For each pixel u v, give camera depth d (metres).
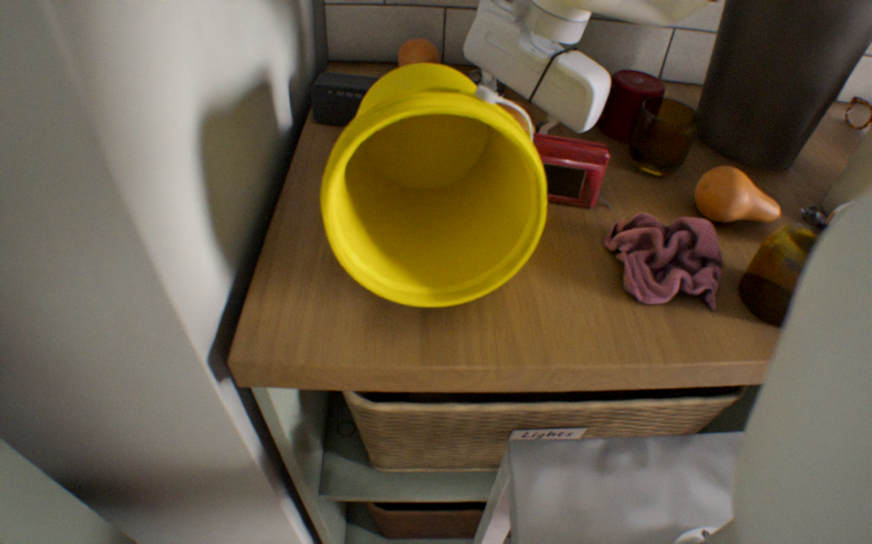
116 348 0.394
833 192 0.600
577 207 0.588
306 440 0.652
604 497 0.469
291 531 0.738
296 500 0.743
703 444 0.512
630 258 0.494
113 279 0.336
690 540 0.430
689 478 0.484
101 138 0.259
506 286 0.491
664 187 0.632
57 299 0.349
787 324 0.208
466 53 0.650
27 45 0.218
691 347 0.450
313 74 0.822
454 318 0.460
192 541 0.790
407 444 0.674
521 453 0.499
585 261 0.523
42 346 0.391
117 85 0.269
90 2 0.237
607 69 0.863
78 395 0.448
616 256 0.525
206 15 0.384
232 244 0.478
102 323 0.370
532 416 0.606
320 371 0.421
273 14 0.571
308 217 0.547
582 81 0.557
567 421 0.627
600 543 0.437
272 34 0.574
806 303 0.192
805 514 0.182
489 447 0.689
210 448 0.527
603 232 0.559
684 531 0.437
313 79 0.825
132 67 0.283
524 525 0.447
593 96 0.561
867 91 0.885
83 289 0.342
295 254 0.506
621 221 0.540
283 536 0.758
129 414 0.474
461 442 0.671
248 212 0.523
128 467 0.568
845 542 0.167
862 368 0.159
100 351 0.397
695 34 0.814
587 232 0.557
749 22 0.568
